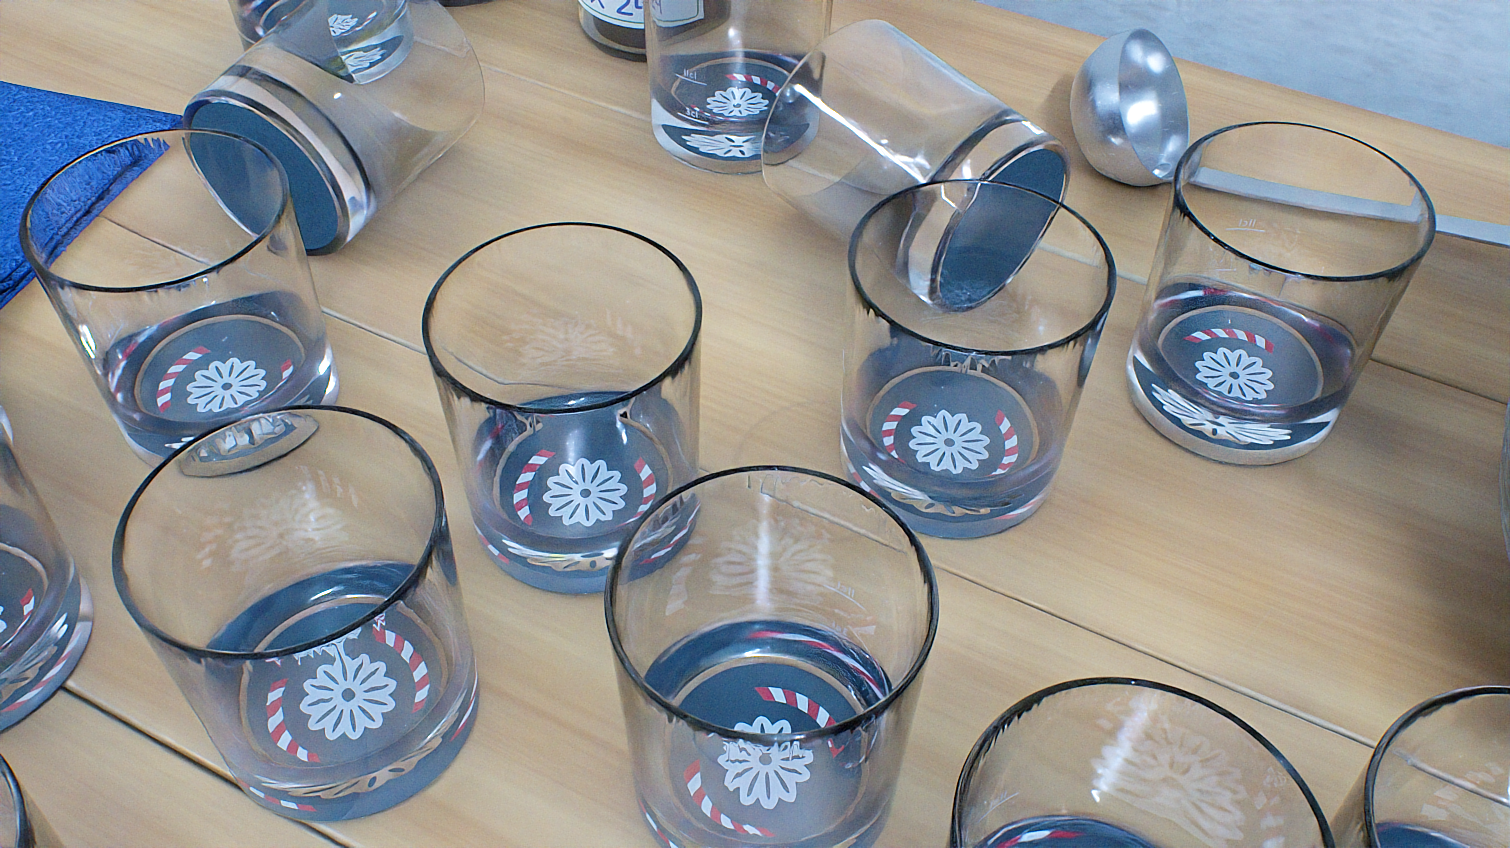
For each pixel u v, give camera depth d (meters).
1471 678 0.429
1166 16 0.677
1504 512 0.391
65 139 0.598
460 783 0.401
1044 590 0.450
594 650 0.432
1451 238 0.573
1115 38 0.568
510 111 0.627
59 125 0.604
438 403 0.503
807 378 0.514
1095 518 0.470
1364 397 0.510
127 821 0.392
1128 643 0.437
